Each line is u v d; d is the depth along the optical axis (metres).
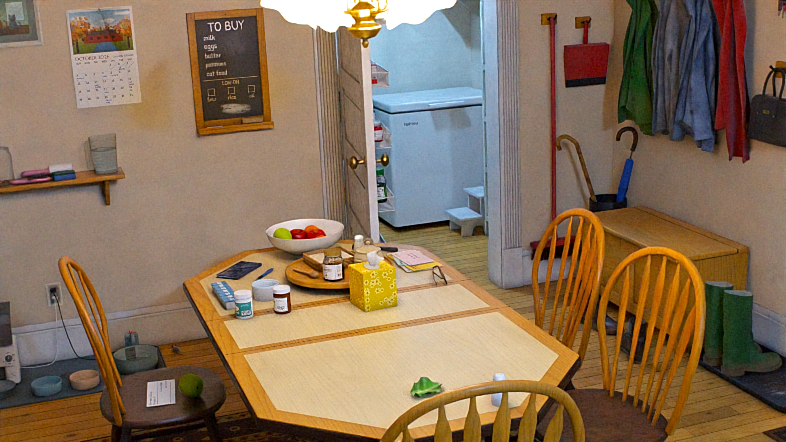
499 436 2.288
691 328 2.959
